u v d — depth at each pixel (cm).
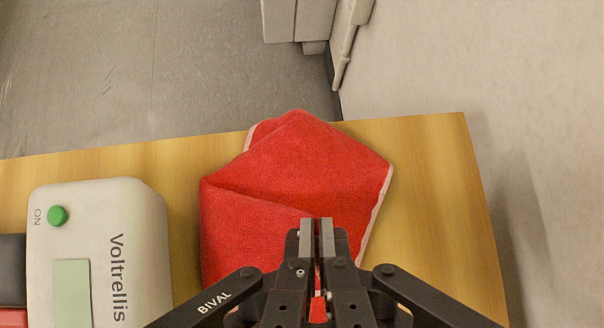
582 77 21.5
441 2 40.5
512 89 30.1
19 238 17.9
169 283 20.7
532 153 28.3
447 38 40.6
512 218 31.8
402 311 14.1
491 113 33.9
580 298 22.7
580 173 22.8
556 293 25.6
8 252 17.2
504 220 33.2
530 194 29.0
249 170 23.0
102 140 107.8
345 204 23.3
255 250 20.7
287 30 101.8
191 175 24.3
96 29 120.7
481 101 35.5
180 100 113.3
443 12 40.5
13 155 104.3
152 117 111.0
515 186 31.1
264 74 117.6
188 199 23.8
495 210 34.7
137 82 114.6
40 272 16.1
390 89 62.7
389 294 12.9
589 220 22.0
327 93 116.6
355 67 84.1
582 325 22.3
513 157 31.1
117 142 107.9
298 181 22.4
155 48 118.9
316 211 22.6
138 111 111.4
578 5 20.6
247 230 20.4
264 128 25.2
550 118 25.6
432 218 24.3
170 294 20.5
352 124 26.1
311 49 117.6
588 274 22.0
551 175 26.1
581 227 22.9
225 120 111.9
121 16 122.8
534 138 27.8
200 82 115.6
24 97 111.0
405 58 54.3
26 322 17.0
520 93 29.0
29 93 111.5
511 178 31.7
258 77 117.1
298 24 99.8
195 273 22.4
